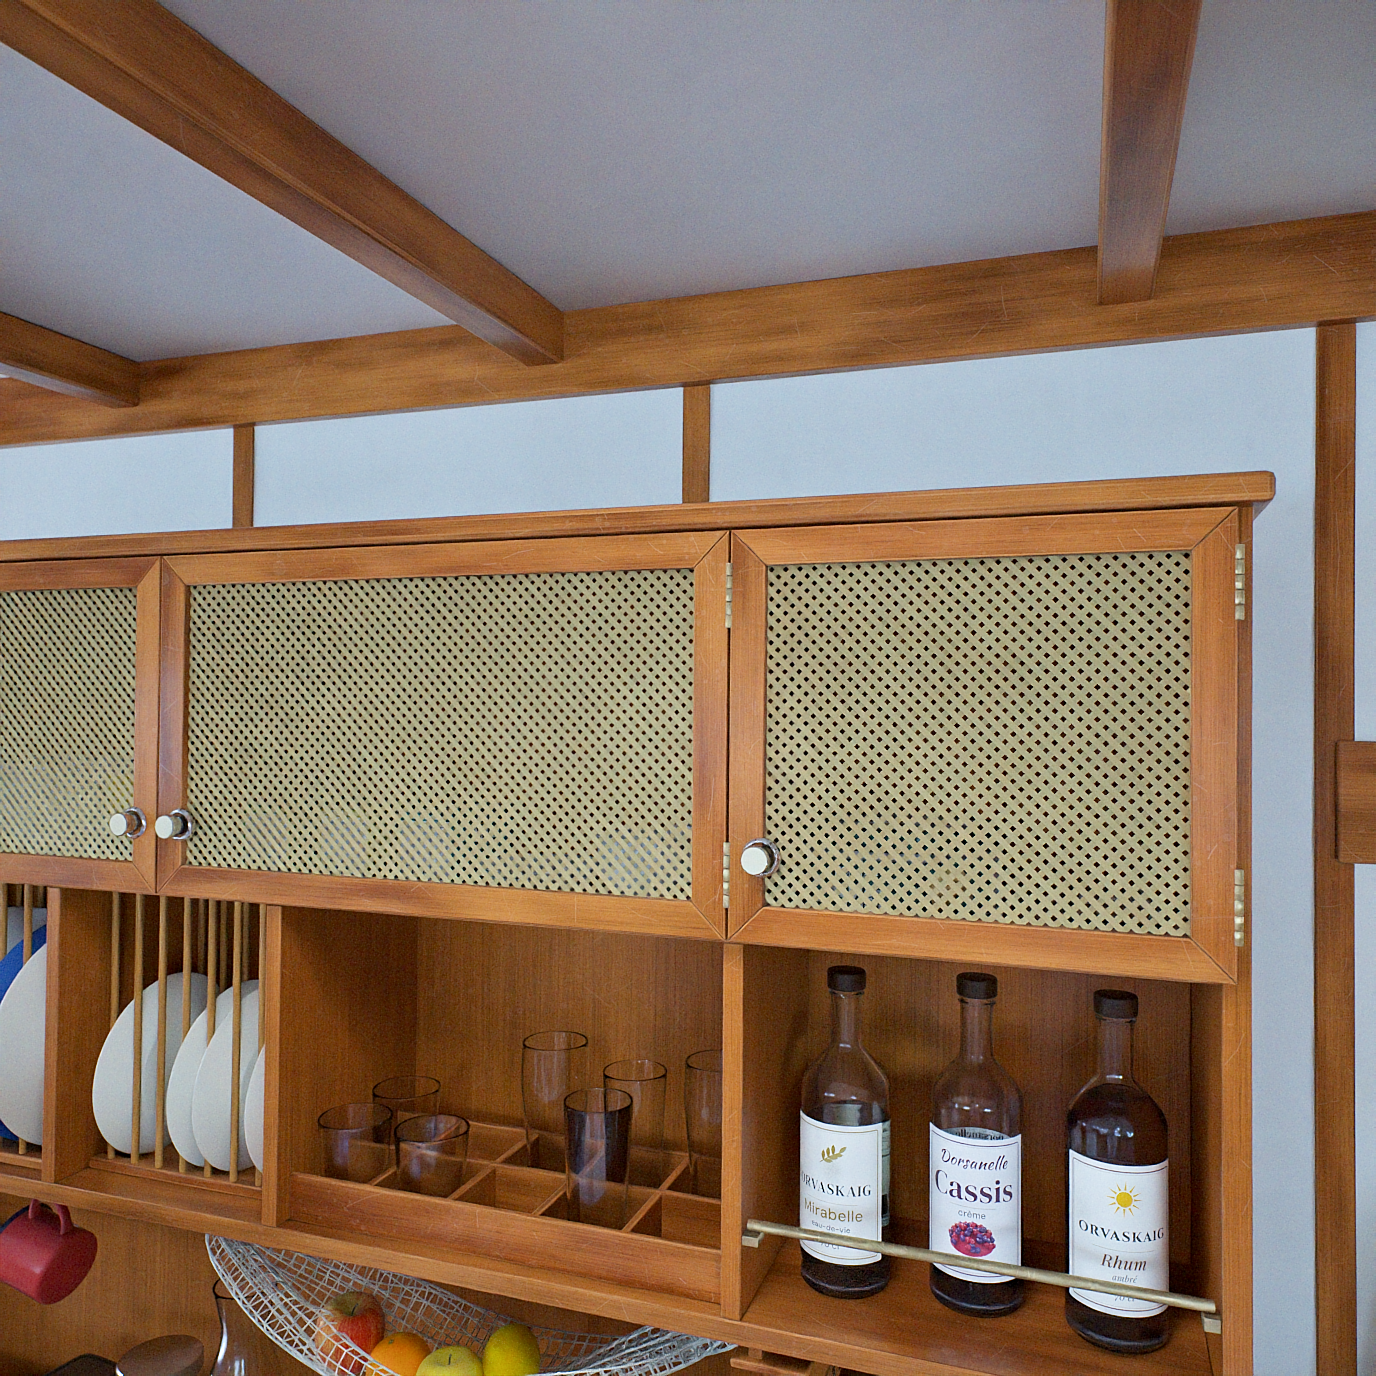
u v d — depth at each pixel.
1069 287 1.077
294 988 1.101
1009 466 1.112
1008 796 0.843
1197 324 1.038
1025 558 0.843
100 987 1.226
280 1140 1.083
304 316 1.289
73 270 1.160
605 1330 1.218
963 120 0.846
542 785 1.254
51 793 1.239
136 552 1.123
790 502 0.894
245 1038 1.178
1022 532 0.835
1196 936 0.791
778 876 0.902
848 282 1.150
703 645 0.919
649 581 0.945
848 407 1.168
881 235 1.052
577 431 1.273
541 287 1.191
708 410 1.215
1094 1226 0.889
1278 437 1.032
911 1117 1.110
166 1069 1.241
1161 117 0.728
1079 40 0.745
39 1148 1.266
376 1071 1.229
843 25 0.730
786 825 0.901
